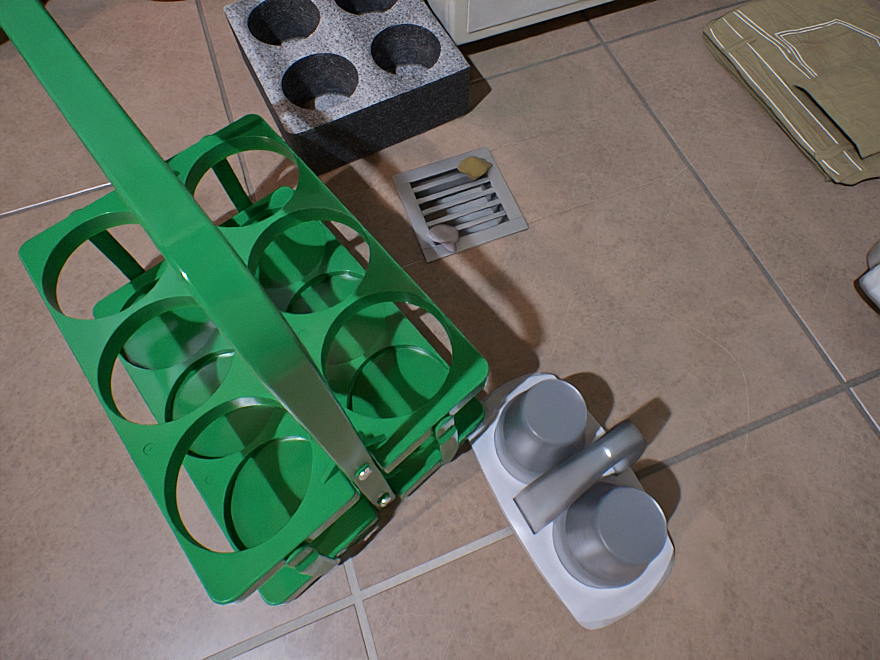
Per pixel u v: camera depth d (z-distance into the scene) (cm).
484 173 66.1
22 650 46.6
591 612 46.7
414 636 46.8
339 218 50.1
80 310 59.6
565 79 74.4
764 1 78.7
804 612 47.6
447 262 62.2
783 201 65.8
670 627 47.1
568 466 37.3
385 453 39.5
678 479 52.2
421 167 67.6
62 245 48.7
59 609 47.7
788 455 53.2
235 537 48.1
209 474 49.7
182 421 40.9
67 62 24.1
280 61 65.2
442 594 48.1
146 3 80.5
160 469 39.4
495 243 63.3
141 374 54.1
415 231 63.6
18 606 47.9
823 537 50.1
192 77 74.3
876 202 65.8
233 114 71.6
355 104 62.4
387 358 55.1
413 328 55.6
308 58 66.1
